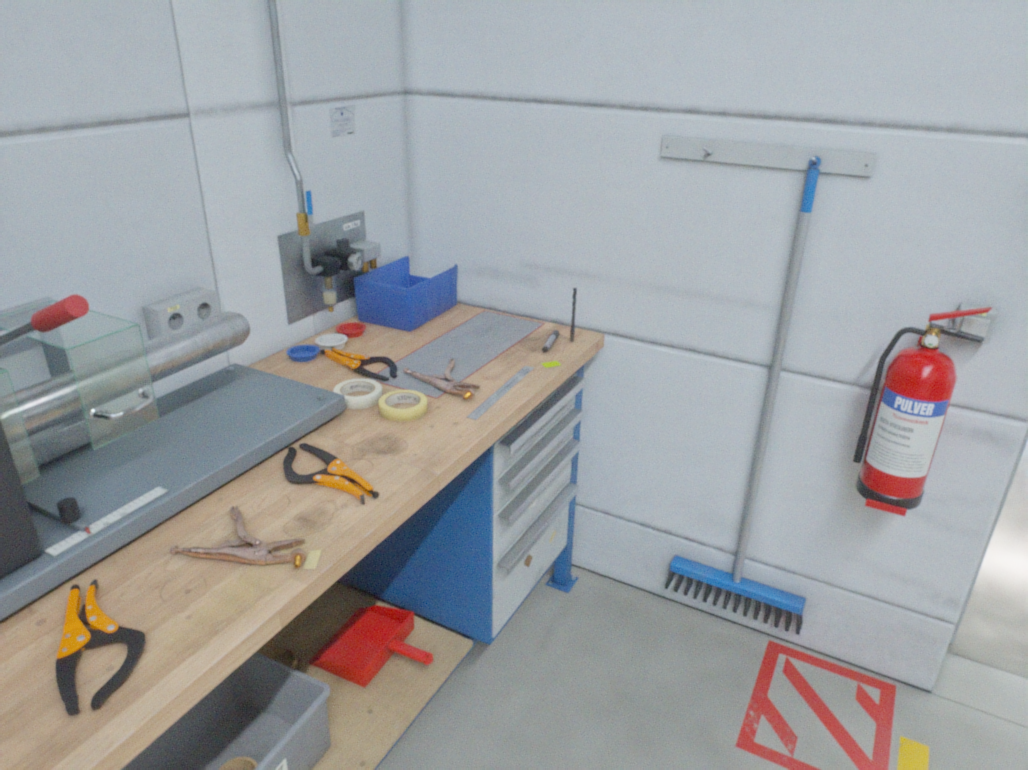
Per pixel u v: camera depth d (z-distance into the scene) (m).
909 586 2.015
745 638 2.281
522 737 1.948
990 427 1.768
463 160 2.185
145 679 0.978
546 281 2.203
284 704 1.742
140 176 1.507
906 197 1.673
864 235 1.744
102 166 1.433
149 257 1.566
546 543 2.205
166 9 1.476
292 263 1.933
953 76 1.549
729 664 2.186
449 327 2.139
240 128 1.699
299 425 1.519
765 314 1.926
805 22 1.640
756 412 2.040
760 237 1.860
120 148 1.457
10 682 0.968
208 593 1.127
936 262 1.693
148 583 1.144
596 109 1.942
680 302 2.026
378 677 1.899
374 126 2.103
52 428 1.371
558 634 2.282
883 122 1.640
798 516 2.096
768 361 1.969
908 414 1.683
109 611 1.089
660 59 1.816
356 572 2.162
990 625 2.349
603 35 1.859
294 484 1.398
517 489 1.918
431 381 1.778
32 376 1.403
